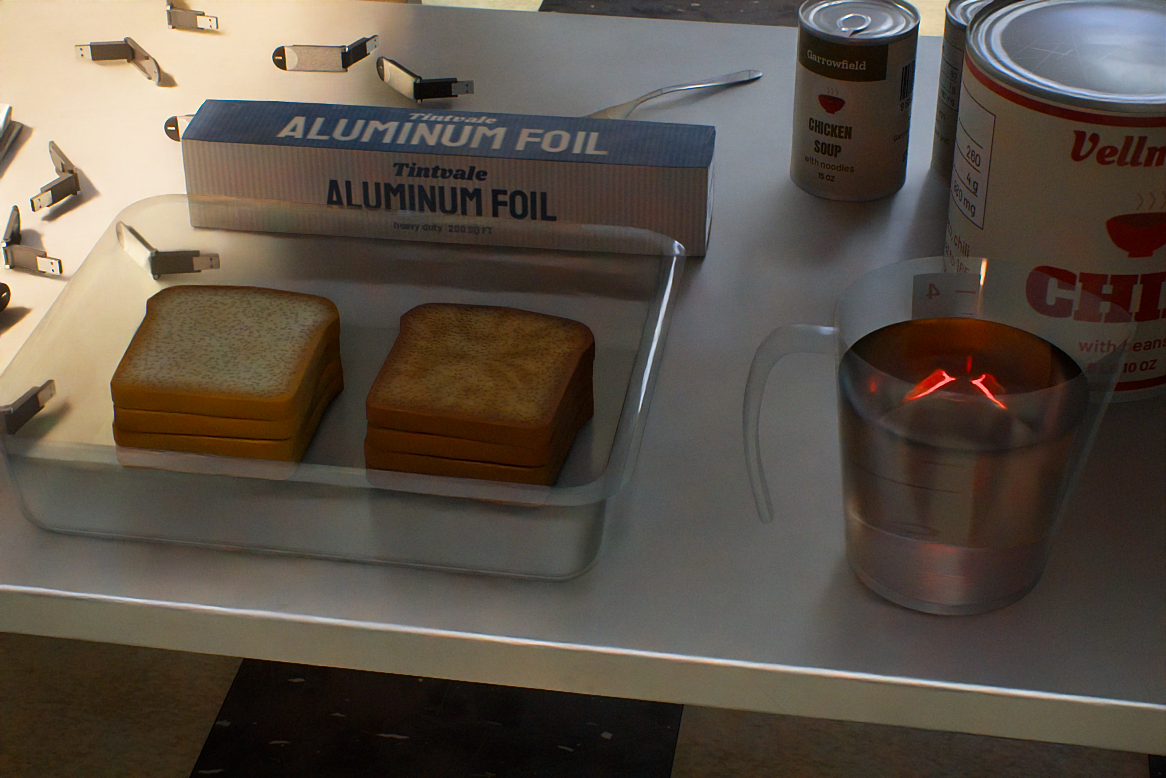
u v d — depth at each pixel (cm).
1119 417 115.0
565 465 111.5
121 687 145.4
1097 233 110.7
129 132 144.5
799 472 110.9
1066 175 109.6
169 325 113.0
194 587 103.1
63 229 133.2
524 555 105.1
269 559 104.9
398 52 155.3
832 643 99.4
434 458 107.2
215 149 129.9
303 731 141.6
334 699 144.3
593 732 141.4
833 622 100.7
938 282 103.0
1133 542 105.8
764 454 112.3
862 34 130.9
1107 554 105.0
